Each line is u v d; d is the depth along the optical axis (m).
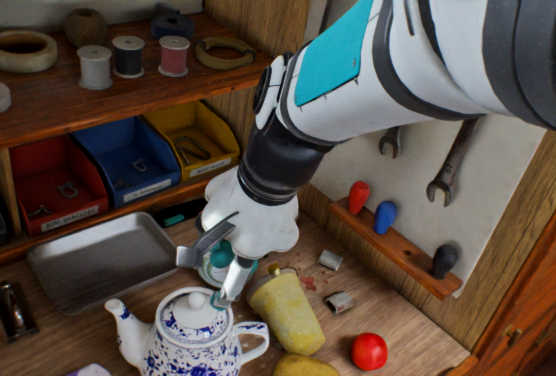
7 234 0.922
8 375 0.749
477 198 0.799
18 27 0.947
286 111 0.384
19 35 0.909
